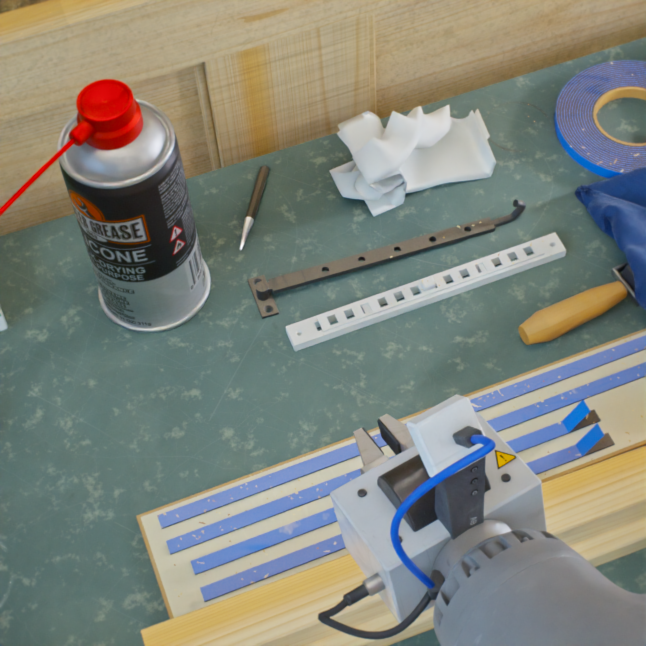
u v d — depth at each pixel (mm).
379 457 847
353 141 1165
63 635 975
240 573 991
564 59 1683
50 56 1354
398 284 1148
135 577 999
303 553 998
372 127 1169
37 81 1374
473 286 1139
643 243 1121
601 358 1087
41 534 1024
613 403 1065
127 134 964
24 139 1455
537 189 1203
